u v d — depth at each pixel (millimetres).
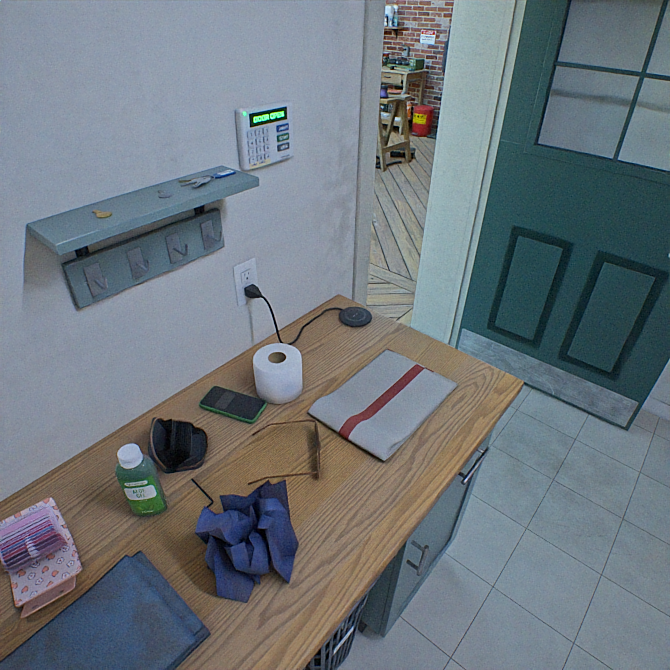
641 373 2033
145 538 816
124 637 662
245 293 1151
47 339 818
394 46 6971
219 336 1160
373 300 3156
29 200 703
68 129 704
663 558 1690
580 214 1897
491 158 2080
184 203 789
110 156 773
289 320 1358
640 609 1541
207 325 1113
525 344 2354
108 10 674
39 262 753
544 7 1629
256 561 688
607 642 1458
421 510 872
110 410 991
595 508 1875
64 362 862
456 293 2538
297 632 696
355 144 1261
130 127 779
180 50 788
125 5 689
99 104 724
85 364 899
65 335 842
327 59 1056
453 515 1455
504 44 1812
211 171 920
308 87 1048
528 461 2074
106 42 692
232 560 678
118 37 702
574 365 2232
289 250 1232
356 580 763
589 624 1507
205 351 1144
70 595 729
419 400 1100
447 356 1247
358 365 1212
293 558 790
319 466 905
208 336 1131
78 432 948
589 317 2070
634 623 1504
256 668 654
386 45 7052
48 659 631
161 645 654
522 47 1741
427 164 5730
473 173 2171
